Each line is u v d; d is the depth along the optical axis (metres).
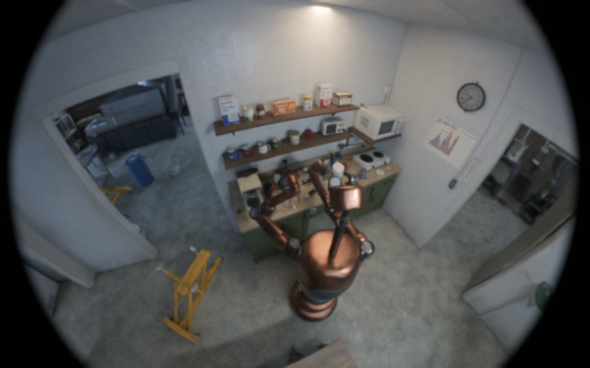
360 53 1.593
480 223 2.439
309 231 2.521
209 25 0.991
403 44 1.685
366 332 1.509
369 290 1.861
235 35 1.104
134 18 0.749
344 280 0.903
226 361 1.288
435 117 1.650
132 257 1.883
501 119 1.050
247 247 2.313
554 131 0.668
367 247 1.027
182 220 2.594
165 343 1.320
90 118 4.381
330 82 1.673
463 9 0.601
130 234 1.675
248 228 1.549
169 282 1.852
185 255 2.158
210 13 0.945
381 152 2.365
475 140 1.317
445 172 1.700
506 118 1.009
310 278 0.949
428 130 1.775
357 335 1.494
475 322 1.344
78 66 0.713
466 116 1.341
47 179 0.914
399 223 2.538
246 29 1.108
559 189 1.836
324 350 0.939
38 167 0.825
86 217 1.294
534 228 1.180
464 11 0.624
